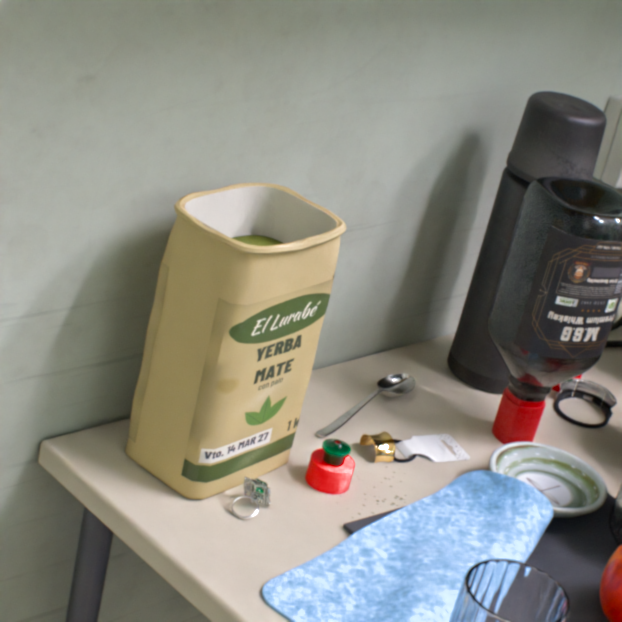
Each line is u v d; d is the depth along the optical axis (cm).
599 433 128.8
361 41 113.0
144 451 107.8
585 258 112.4
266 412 107.3
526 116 122.6
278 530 105.4
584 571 108.0
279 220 109.2
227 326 99.9
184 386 103.7
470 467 118.9
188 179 107.5
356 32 112.2
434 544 105.3
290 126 112.2
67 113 96.7
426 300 135.9
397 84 118.4
